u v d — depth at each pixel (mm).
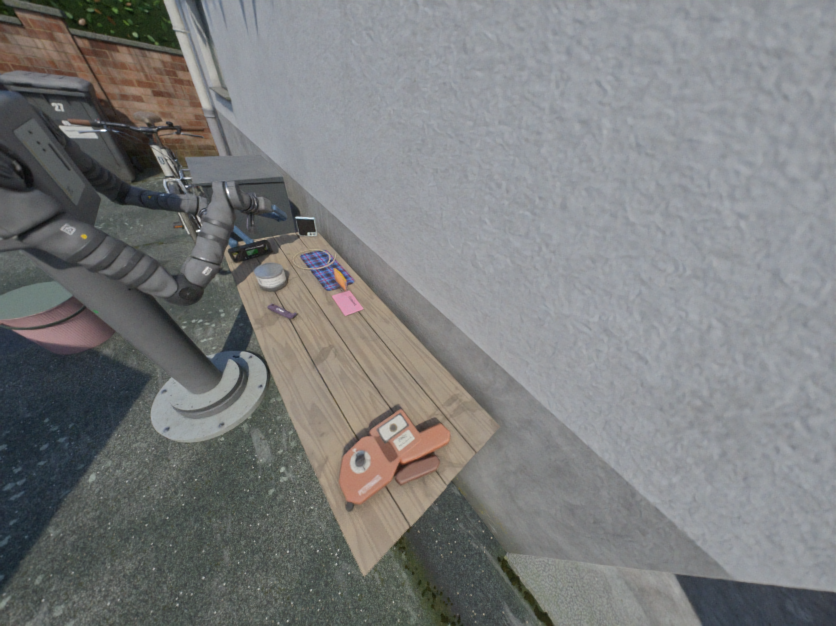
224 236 684
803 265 208
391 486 489
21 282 1510
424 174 543
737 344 261
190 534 858
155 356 878
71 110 2249
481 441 593
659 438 363
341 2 533
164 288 589
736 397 277
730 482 310
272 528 919
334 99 709
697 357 293
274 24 827
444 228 560
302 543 905
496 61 342
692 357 297
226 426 1114
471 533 1029
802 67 174
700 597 980
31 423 990
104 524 826
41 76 2086
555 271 398
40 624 649
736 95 203
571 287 387
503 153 389
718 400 291
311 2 618
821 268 201
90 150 2488
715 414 298
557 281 402
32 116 507
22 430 966
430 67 427
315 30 651
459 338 677
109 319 720
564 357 444
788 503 271
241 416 1161
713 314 268
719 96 210
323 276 957
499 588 912
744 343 256
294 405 572
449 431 564
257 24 942
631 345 348
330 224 1126
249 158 1259
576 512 570
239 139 2221
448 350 743
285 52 841
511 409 617
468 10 342
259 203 778
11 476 859
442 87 425
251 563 837
